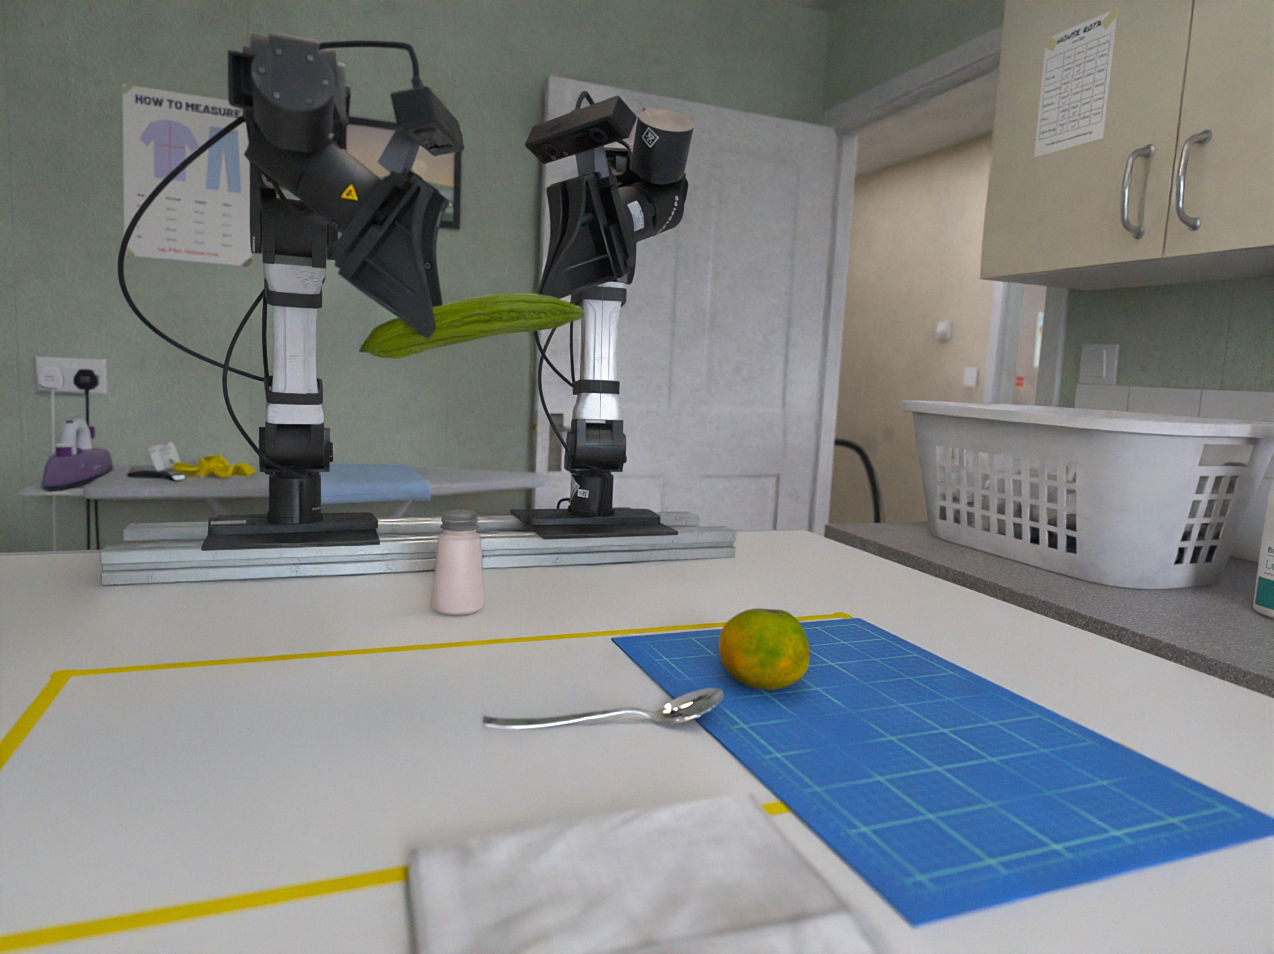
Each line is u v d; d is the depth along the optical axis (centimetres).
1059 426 124.4
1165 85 130.7
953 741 62.8
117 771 53.0
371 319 235.2
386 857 45.3
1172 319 161.1
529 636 83.0
